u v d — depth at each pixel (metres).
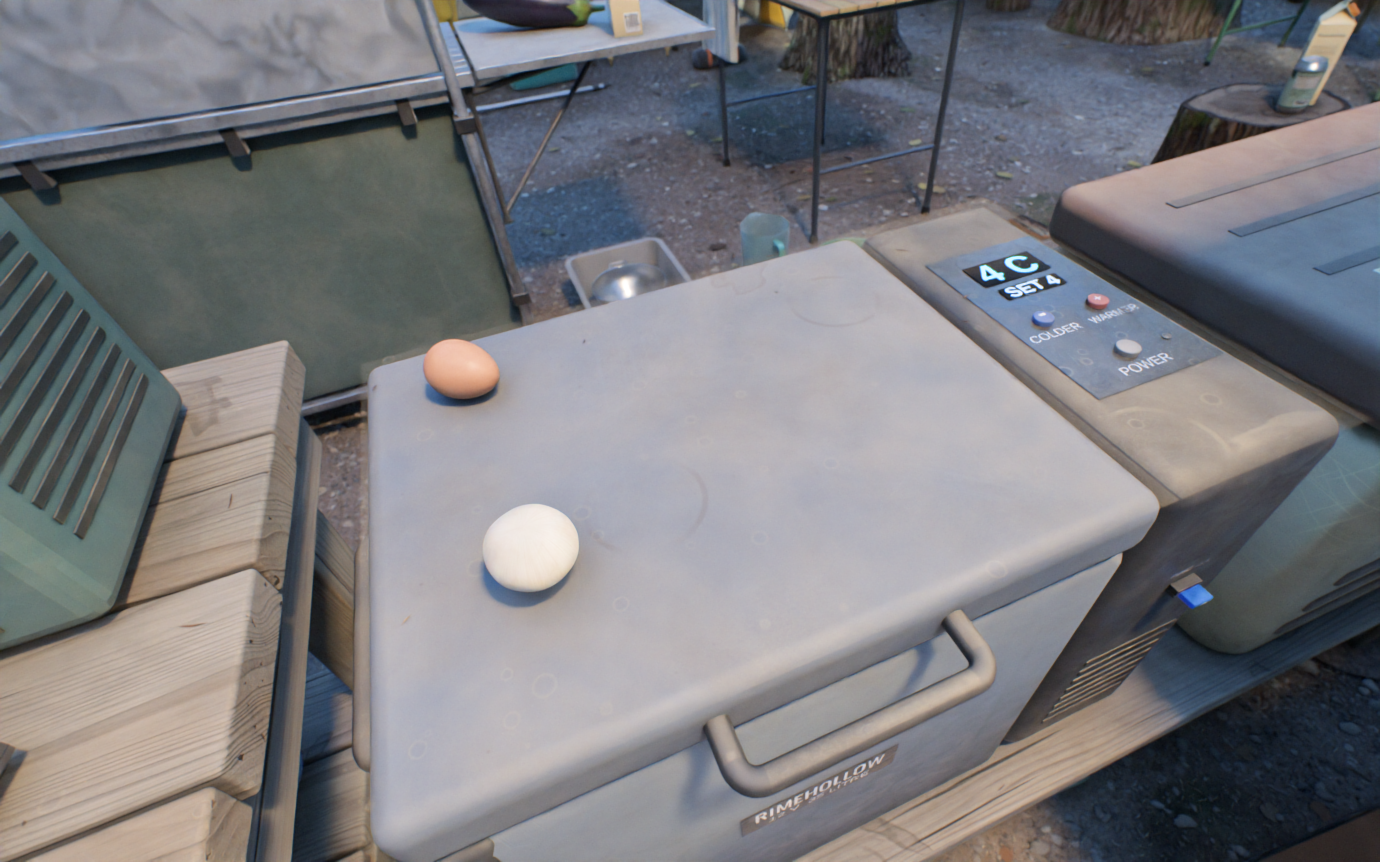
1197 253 0.599
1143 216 0.648
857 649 0.329
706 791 0.380
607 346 0.510
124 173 1.153
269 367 0.564
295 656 0.477
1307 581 0.610
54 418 0.377
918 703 0.312
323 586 0.665
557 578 0.328
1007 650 0.430
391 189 1.328
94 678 0.361
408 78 1.204
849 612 0.332
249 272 1.327
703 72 3.837
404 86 1.188
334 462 1.626
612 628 0.334
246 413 0.520
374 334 1.512
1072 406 0.436
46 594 0.349
